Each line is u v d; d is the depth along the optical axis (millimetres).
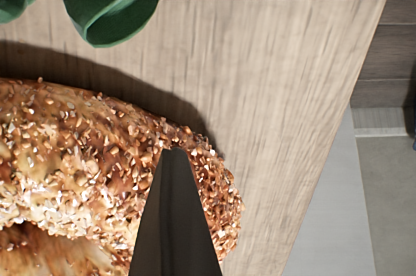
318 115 336
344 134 1892
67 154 281
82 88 299
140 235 122
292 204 396
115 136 289
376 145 2103
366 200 2041
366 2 282
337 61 308
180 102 322
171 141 307
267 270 456
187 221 108
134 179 293
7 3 253
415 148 2064
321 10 284
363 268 1767
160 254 102
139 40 291
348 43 300
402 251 1993
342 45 301
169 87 314
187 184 115
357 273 1760
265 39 295
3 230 365
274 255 441
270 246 431
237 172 368
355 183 1846
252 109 330
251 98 324
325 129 345
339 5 283
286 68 309
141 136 297
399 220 2025
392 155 2095
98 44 259
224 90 318
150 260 108
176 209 109
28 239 370
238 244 427
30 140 279
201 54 299
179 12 280
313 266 1752
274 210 399
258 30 291
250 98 323
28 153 278
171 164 118
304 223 1788
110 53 295
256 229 414
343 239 1787
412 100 2114
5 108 278
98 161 287
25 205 282
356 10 285
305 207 401
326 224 1795
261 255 439
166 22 284
